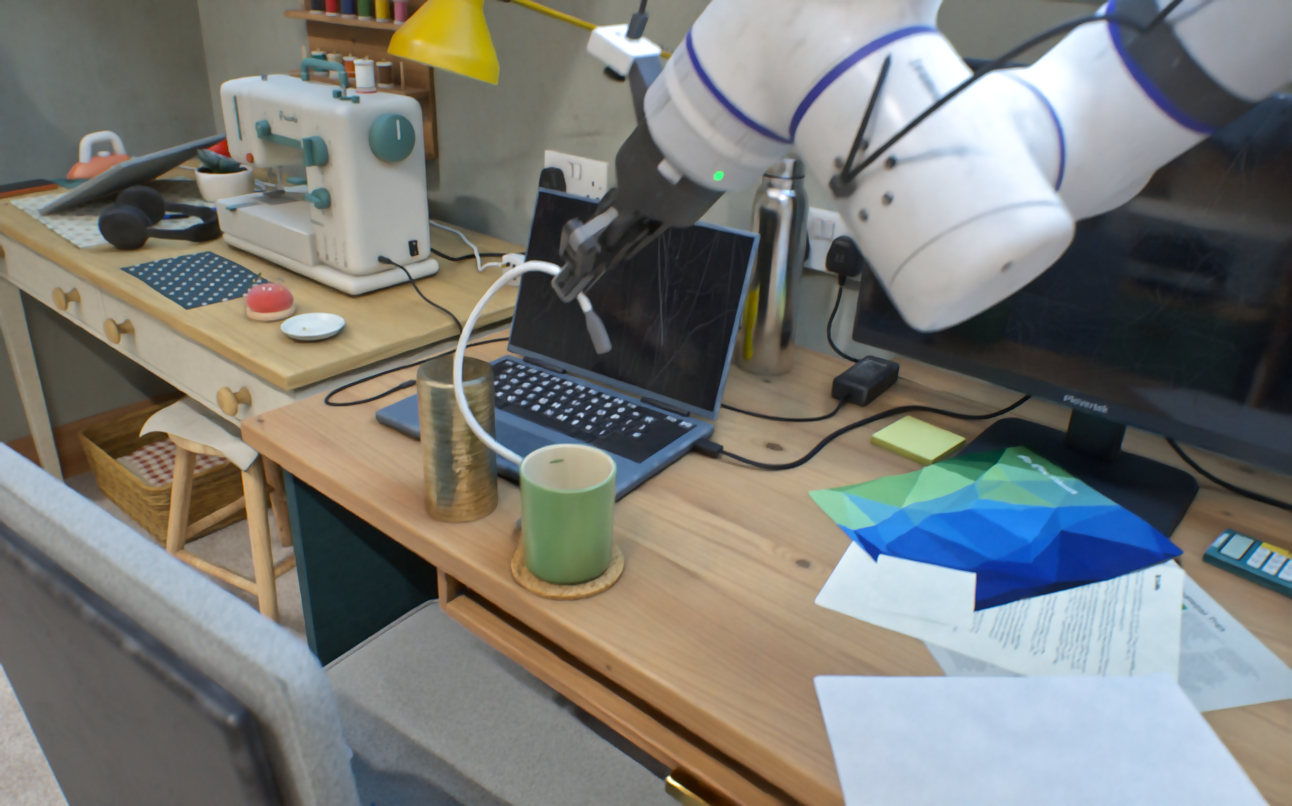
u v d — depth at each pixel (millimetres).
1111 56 529
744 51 546
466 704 1067
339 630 1258
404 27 1056
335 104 1354
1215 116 521
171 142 2318
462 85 1736
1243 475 1037
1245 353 853
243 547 2117
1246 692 725
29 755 1564
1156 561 867
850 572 851
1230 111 518
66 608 576
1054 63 564
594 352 1157
